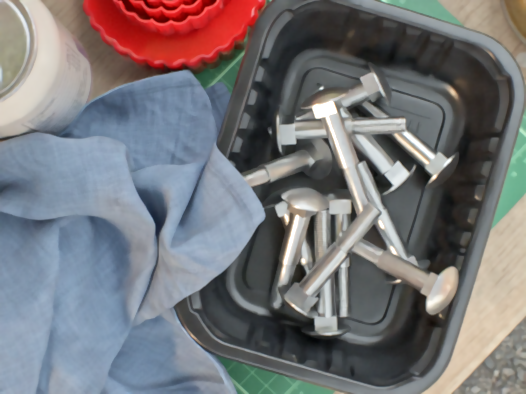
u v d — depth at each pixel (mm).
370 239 479
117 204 417
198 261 415
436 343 438
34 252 431
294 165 455
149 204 446
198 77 483
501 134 440
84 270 451
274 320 475
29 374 415
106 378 439
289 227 453
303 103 439
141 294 447
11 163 422
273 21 439
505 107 442
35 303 419
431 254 473
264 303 478
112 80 485
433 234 476
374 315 478
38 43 375
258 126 466
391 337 476
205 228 423
